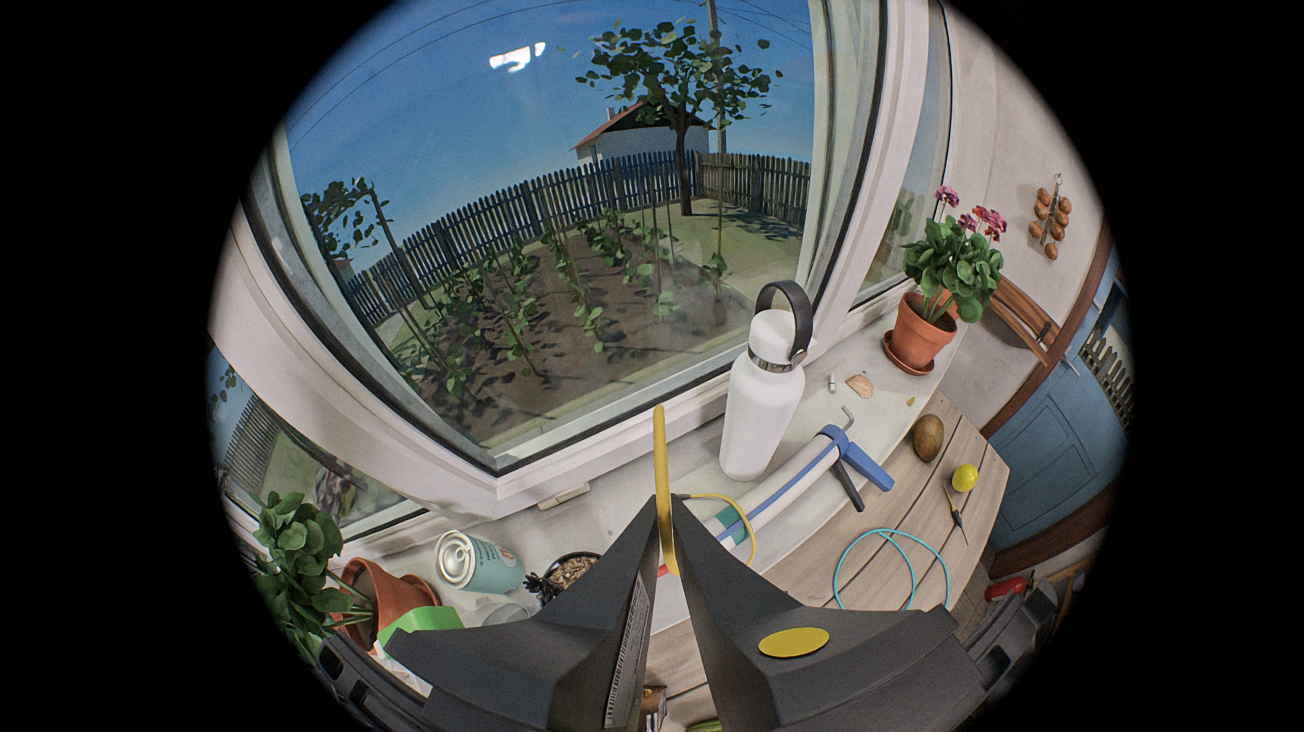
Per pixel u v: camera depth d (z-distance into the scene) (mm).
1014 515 464
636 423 318
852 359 494
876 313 572
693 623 53
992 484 276
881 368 468
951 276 277
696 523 67
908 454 391
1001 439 596
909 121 123
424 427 168
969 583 519
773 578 304
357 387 101
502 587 229
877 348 510
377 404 119
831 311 350
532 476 283
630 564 50
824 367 487
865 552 296
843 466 323
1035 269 256
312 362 64
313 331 62
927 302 369
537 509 346
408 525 258
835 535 329
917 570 243
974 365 632
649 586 58
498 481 267
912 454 388
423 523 272
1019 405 431
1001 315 409
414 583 226
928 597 201
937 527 278
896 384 435
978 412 645
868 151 169
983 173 258
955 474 284
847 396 433
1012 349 441
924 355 402
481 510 264
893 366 468
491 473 256
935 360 463
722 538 264
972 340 616
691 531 63
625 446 319
